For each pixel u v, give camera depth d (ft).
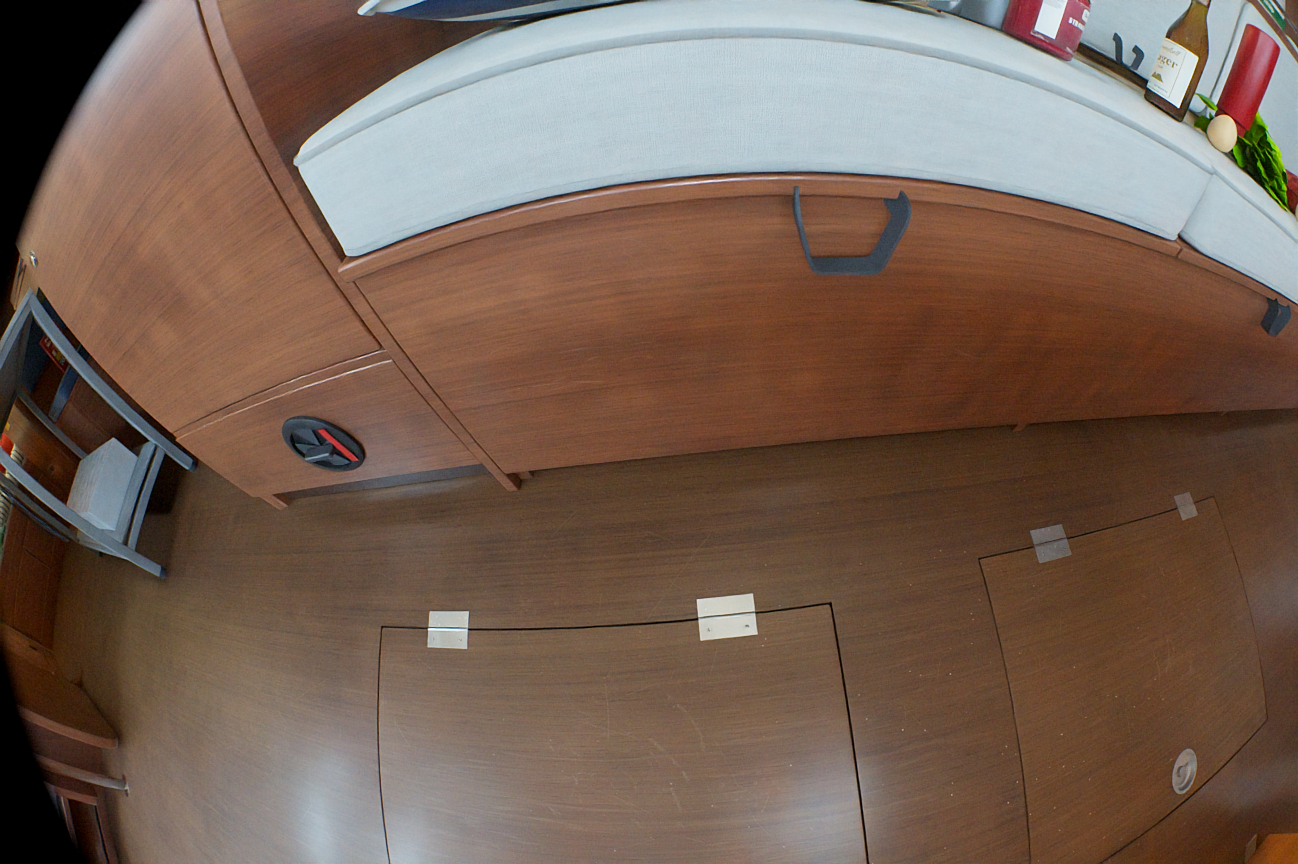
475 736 1.265
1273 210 0.537
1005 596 1.500
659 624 1.483
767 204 0.793
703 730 1.317
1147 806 1.003
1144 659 1.319
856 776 1.234
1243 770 0.921
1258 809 0.757
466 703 1.319
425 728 1.257
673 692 1.375
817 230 0.857
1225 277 0.818
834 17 0.460
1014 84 0.488
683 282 0.950
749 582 1.553
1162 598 1.436
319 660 1.324
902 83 0.521
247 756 1.016
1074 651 1.376
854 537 1.627
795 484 1.730
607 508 1.685
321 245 0.620
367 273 0.694
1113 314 1.088
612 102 0.526
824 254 0.915
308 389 0.968
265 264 0.581
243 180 0.391
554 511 1.678
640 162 0.632
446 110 0.460
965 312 1.096
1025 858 1.014
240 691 1.169
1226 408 1.748
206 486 1.723
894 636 1.452
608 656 1.427
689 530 1.644
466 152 0.537
